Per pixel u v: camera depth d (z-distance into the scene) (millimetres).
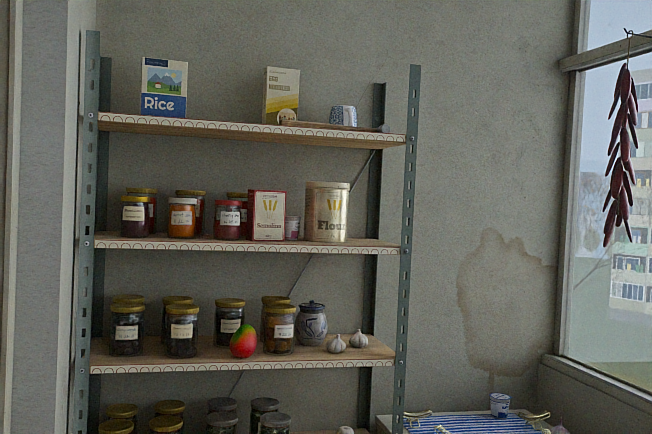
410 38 2014
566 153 2159
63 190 1338
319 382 1992
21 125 1308
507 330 2147
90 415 1821
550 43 2137
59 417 1409
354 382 2021
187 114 1855
